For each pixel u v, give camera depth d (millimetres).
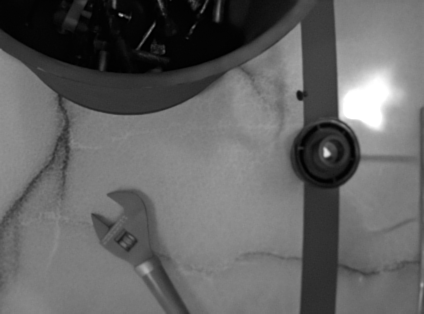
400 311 608
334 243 629
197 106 666
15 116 665
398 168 646
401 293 613
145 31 677
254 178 647
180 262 628
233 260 627
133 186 647
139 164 652
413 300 610
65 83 490
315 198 641
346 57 676
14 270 627
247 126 660
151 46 646
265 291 619
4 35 410
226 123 661
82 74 402
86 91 498
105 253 631
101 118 664
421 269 611
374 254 625
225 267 626
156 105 580
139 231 622
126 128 661
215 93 669
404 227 631
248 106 665
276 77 672
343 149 611
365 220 634
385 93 666
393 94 666
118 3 627
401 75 671
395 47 679
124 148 656
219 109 665
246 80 672
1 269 627
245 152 654
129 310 617
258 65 676
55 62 405
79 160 654
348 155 623
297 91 664
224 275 624
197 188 646
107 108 606
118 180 649
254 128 660
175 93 508
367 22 686
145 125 662
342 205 638
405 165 647
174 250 631
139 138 659
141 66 668
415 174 644
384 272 619
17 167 653
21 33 674
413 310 607
